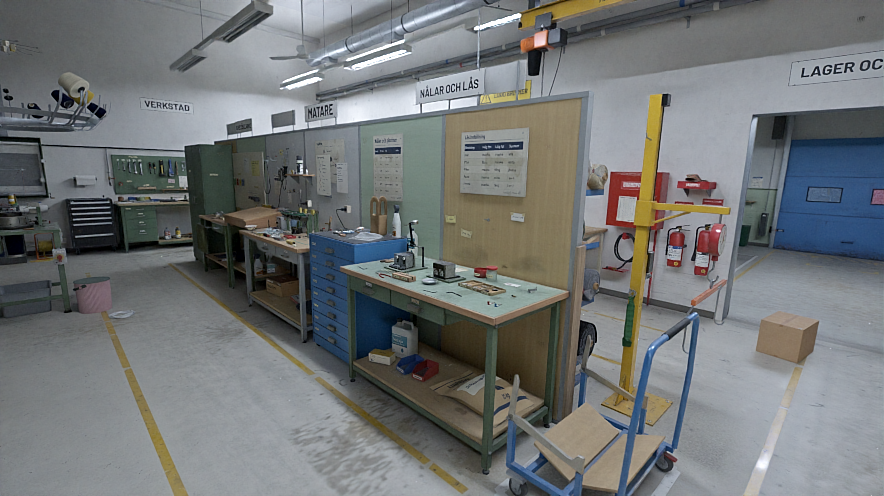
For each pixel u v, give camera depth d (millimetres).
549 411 2517
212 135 8730
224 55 8665
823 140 8623
